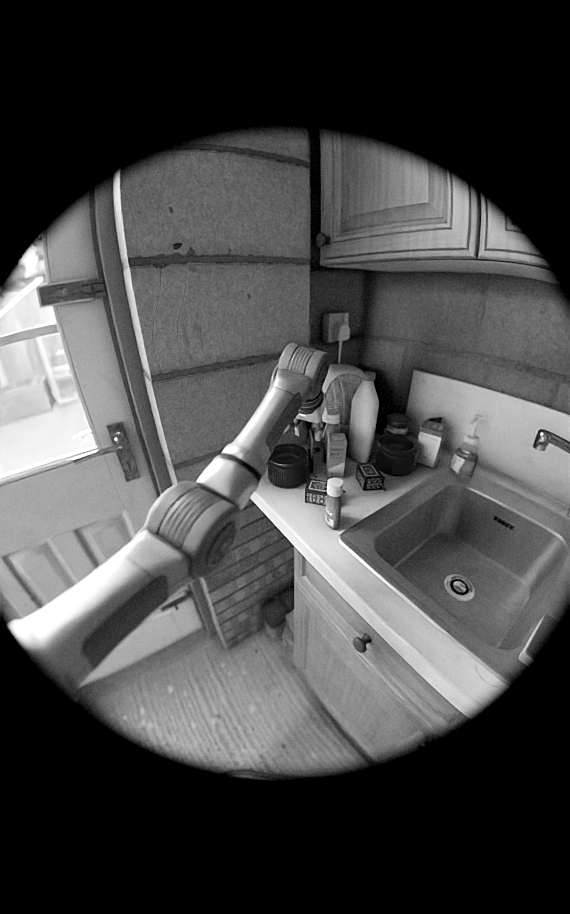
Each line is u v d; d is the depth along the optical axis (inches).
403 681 18.54
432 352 32.89
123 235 17.78
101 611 8.71
